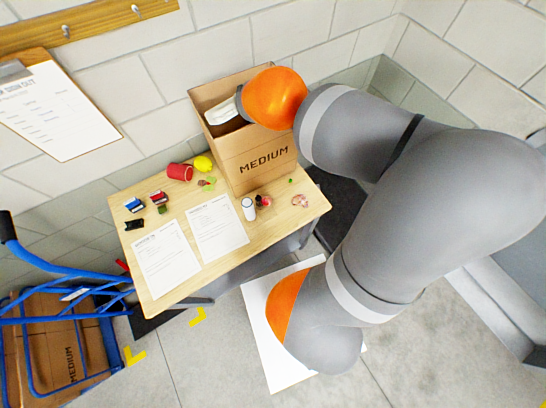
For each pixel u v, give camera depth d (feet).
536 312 4.720
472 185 0.546
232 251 3.121
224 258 3.081
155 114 2.870
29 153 2.452
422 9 3.455
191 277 2.977
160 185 3.567
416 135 0.938
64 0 1.737
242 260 3.075
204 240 3.183
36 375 3.530
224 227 3.263
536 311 4.710
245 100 1.629
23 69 1.775
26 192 2.778
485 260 5.170
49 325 4.129
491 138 0.614
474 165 0.559
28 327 3.782
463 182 0.554
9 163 2.425
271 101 1.392
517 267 4.618
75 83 2.041
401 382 4.869
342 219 5.767
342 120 0.987
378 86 4.804
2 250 3.272
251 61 3.001
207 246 3.147
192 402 4.734
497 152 0.571
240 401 4.739
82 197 3.284
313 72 3.776
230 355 5.083
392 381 4.877
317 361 1.435
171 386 4.849
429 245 0.615
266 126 1.636
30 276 4.041
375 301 0.977
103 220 3.901
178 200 3.455
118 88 2.413
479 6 2.904
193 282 2.951
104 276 3.279
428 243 0.614
